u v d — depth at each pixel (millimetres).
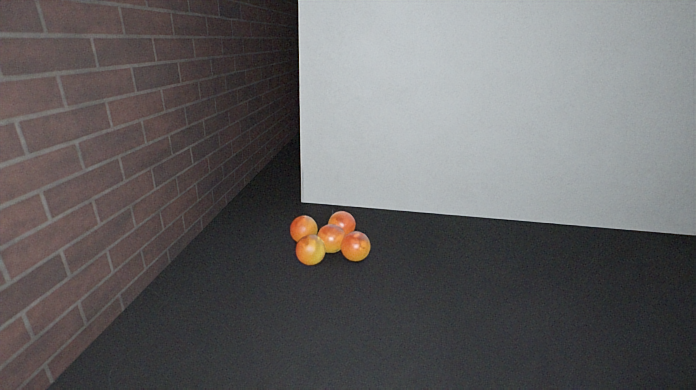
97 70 773
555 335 738
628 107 1030
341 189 1242
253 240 1032
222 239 1030
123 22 836
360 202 1253
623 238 1126
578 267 968
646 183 1112
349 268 924
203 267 905
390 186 1216
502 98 1060
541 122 1075
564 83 1025
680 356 699
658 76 990
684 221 1147
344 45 1052
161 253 1062
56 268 712
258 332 715
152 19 937
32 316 669
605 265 982
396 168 1187
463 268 944
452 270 933
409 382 623
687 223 1148
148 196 980
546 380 638
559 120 1067
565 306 821
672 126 1037
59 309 726
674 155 1069
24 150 628
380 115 1122
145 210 972
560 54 996
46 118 664
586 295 860
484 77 1043
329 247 949
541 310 806
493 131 1102
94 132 778
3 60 582
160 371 625
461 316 778
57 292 718
